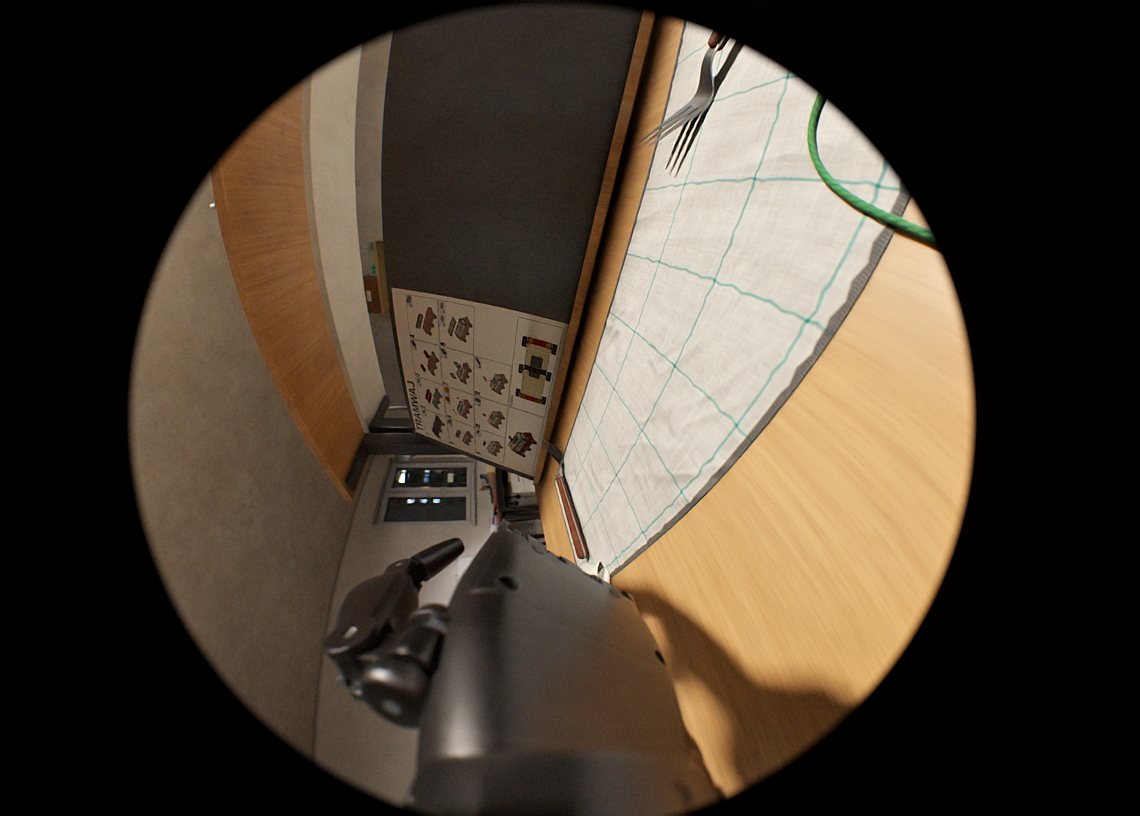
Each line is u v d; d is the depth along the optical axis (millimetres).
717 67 68
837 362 64
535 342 334
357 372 488
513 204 235
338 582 1914
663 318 160
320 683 1184
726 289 109
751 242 90
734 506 108
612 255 225
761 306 92
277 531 1285
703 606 117
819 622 58
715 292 116
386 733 1074
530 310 309
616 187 205
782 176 66
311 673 1155
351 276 408
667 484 158
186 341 629
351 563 2104
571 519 304
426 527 2665
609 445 239
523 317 316
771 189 73
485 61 136
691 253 129
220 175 93
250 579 936
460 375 404
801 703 50
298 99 126
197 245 557
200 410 749
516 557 76
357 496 2676
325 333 352
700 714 95
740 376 106
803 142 51
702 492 129
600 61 124
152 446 471
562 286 280
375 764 853
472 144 198
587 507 286
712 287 118
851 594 50
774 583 81
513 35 114
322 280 323
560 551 388
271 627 972
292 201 201
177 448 605
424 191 240
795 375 80
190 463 676
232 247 141
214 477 822
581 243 245
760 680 71
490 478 2542
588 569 241
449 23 104
